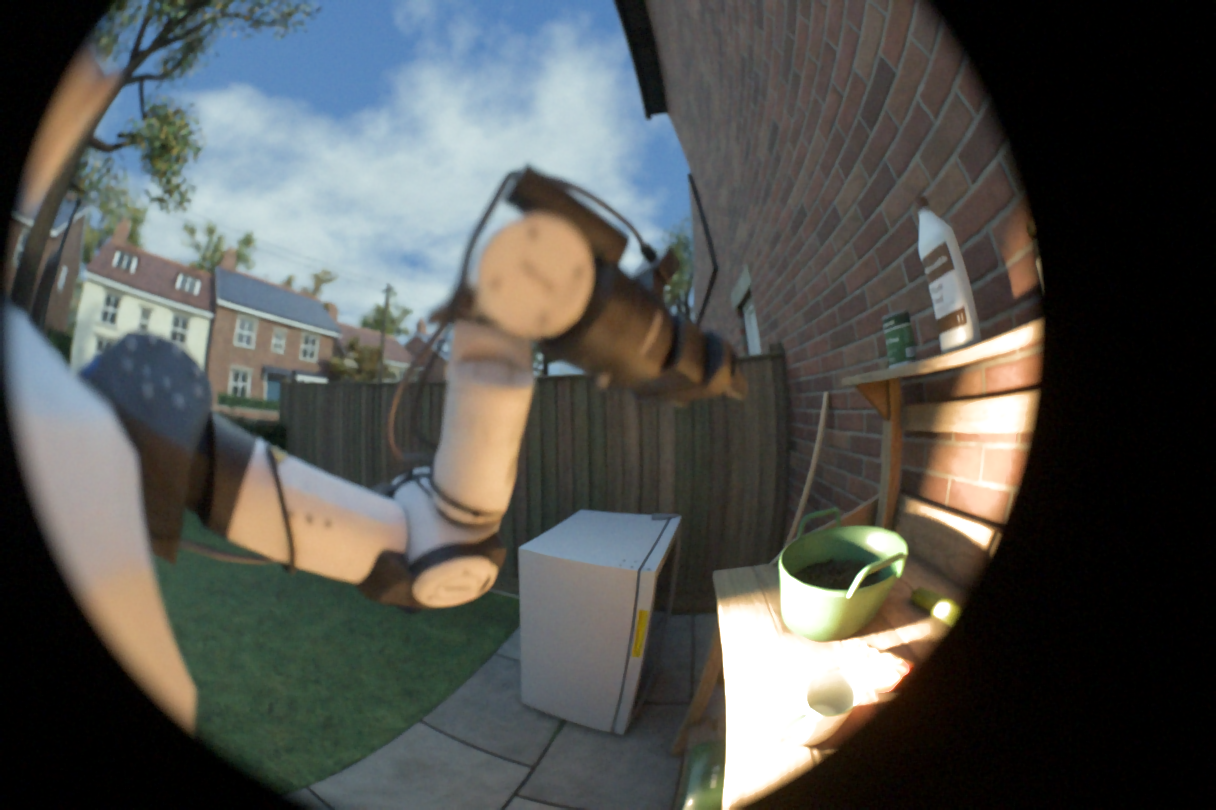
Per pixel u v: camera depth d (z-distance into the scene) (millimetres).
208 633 485
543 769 315
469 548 222
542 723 564
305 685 520
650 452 1584
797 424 1153
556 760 357
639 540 868
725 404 1457
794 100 667
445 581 200
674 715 479
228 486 133
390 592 186
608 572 713
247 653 528
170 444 93
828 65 391
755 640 263
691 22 1236
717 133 1749
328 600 1268
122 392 75
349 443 2638
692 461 1466
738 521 1257
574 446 1783
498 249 161
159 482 82
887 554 200
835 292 766
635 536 907
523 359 264
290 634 821
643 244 296
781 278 1287
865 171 442
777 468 1240
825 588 260
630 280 221
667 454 1541
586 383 1830
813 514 405
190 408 125
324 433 2856
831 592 197
